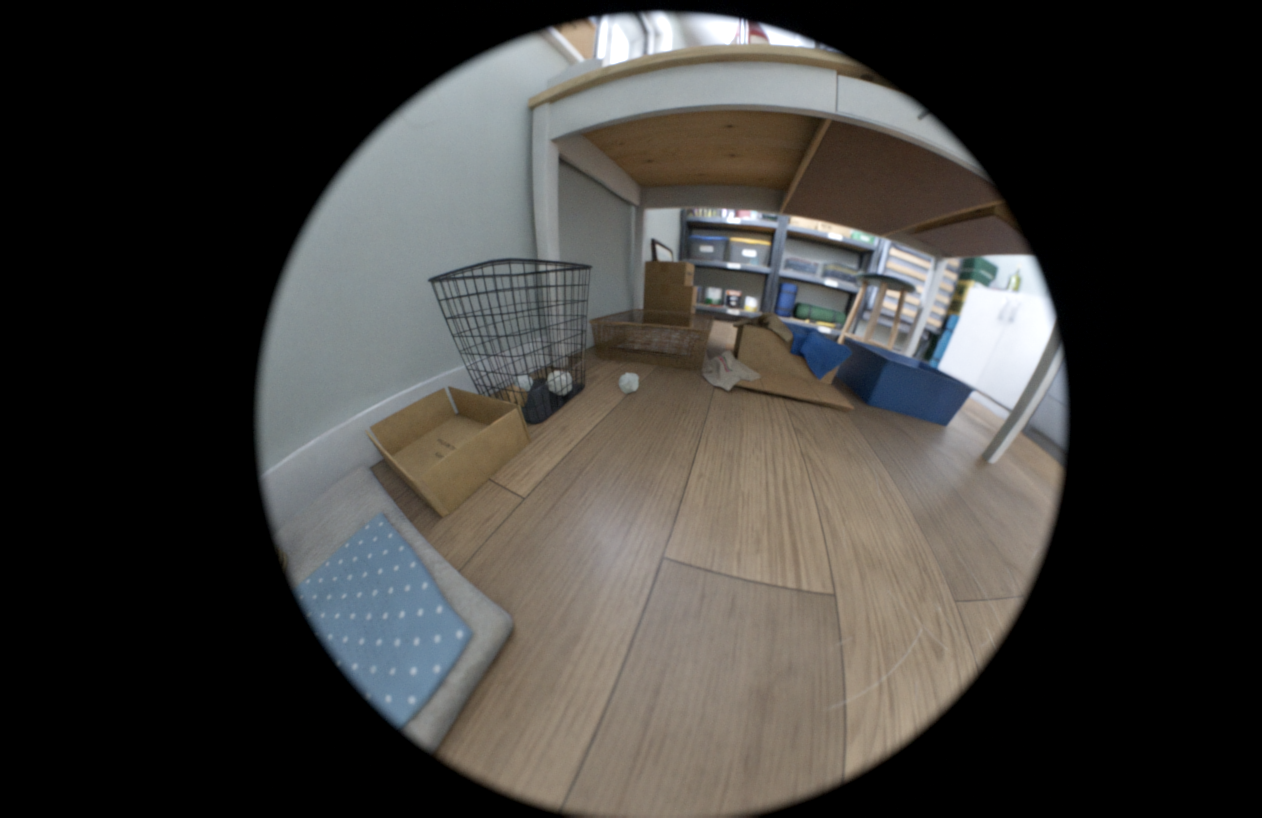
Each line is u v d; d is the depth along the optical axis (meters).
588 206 0.606
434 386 0.342
